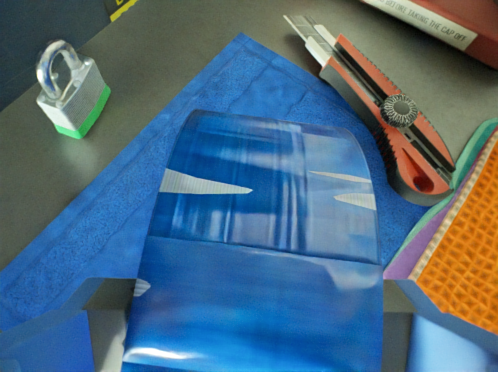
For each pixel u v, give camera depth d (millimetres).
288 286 74
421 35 288
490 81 274
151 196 226
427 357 76
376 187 235
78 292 86
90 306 81
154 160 235
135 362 71
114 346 82
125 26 278
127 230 218
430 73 275
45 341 72
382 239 222
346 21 289
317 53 261
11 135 241
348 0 298
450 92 269
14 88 329
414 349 78
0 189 227
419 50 282
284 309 73
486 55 265
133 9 284
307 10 292
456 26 260
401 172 223
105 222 219
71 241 214
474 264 211
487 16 257
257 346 71
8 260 212
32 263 209
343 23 288
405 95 243
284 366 71
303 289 74
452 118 261
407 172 223
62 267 209
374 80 247
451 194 225
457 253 213
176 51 271
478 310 202
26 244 216
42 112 248
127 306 82
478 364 66
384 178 237
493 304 204
